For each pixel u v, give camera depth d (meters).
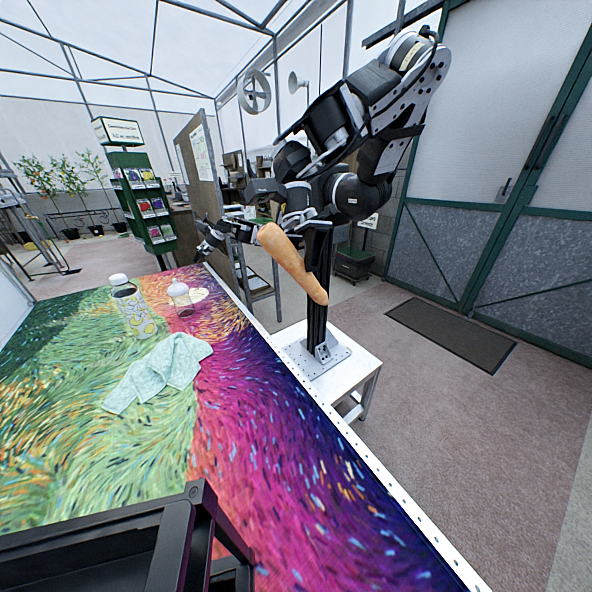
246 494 0.353
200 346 0.634
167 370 0.552
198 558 0.139
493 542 0.747
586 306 1.294
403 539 0.305
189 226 2.213
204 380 0.550
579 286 1.294
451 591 0.267
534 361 1.424
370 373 0.855
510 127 1.334
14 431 0.452
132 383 0.527
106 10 2.987
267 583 0.276
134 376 0.538
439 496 0.855
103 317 0.812
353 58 2.159
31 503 0.351
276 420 0.457
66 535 0.115
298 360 0.904
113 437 0.436
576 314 1.338
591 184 1.154
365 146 0.395
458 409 1.158
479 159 1.499
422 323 1.804
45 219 4.606
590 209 1.180
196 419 0.463
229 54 3.568
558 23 1.092
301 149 0.340
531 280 1.462
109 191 4.985
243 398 0.503
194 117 1.069
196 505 0.138
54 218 4.478
